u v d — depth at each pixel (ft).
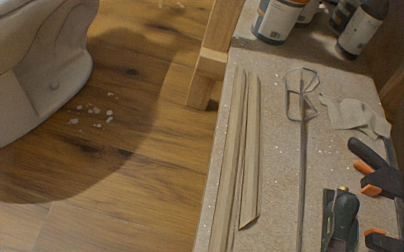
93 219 2.122
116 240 2.070
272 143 1.794
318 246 1.461
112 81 2.916
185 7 3.965
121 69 3.034
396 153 2.399
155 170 2.450
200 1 4.144
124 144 2.534
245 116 1.848
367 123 2.020
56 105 2.541
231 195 1.493
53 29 2.397
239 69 2.058
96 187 2.268
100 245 2.026
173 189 2.384
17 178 2.170
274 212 1.531
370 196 1.711
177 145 2.628
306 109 2.034
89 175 2.312
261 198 1.565
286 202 1.579
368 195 1.699
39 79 2.518
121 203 2.236
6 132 2.210
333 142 1.906
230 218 1.436
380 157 1.807
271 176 1.656
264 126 1.860
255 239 1.428
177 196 2.356
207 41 2.261
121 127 2.626
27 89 2.441
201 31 3.683
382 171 1.741
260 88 2.014
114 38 3.305
